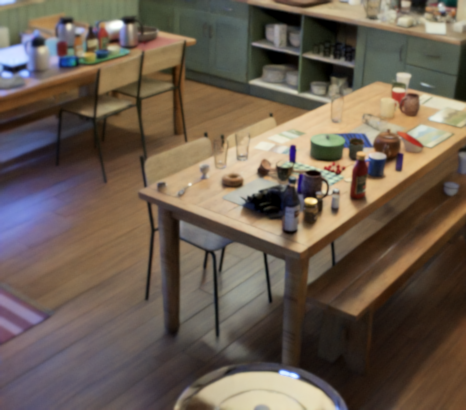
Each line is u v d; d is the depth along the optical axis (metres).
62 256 4.227
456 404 3.294
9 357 3.387
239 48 6.820
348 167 3.682
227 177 3.418
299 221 3.146
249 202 3.200
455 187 4.219
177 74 5.766
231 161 3.666
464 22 5.947
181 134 6.007
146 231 4.556
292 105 6.766
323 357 3.532
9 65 4.602
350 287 3.287
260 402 2.119
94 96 5.354
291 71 6.867
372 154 3.609
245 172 3.559
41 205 4.772
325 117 4.308
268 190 3.311
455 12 6.382
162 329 3.674
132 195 4.980
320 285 3.288
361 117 4.344
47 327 3.619
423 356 3.601
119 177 5.222
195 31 7.035
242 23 6.698
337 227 3.127
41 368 3.337
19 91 4.478
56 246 4.322
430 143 4.024
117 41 5.584
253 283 4.105
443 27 5.818
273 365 2.260
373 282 3.334
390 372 3.478
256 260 4.325
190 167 3.575
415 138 3.946
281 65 7.156
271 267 4.266
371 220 4.856
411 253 3.585
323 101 6.537
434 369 3.518
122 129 6.040
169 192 3.320
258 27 6.778
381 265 3.470
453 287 4.179
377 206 3.561
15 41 6.198
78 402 3.154
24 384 3.228
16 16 6.129
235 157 3.713
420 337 3.739
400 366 3.524
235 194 3.336
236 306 3.897
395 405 3.273
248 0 6.553
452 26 6.053
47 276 4.029
